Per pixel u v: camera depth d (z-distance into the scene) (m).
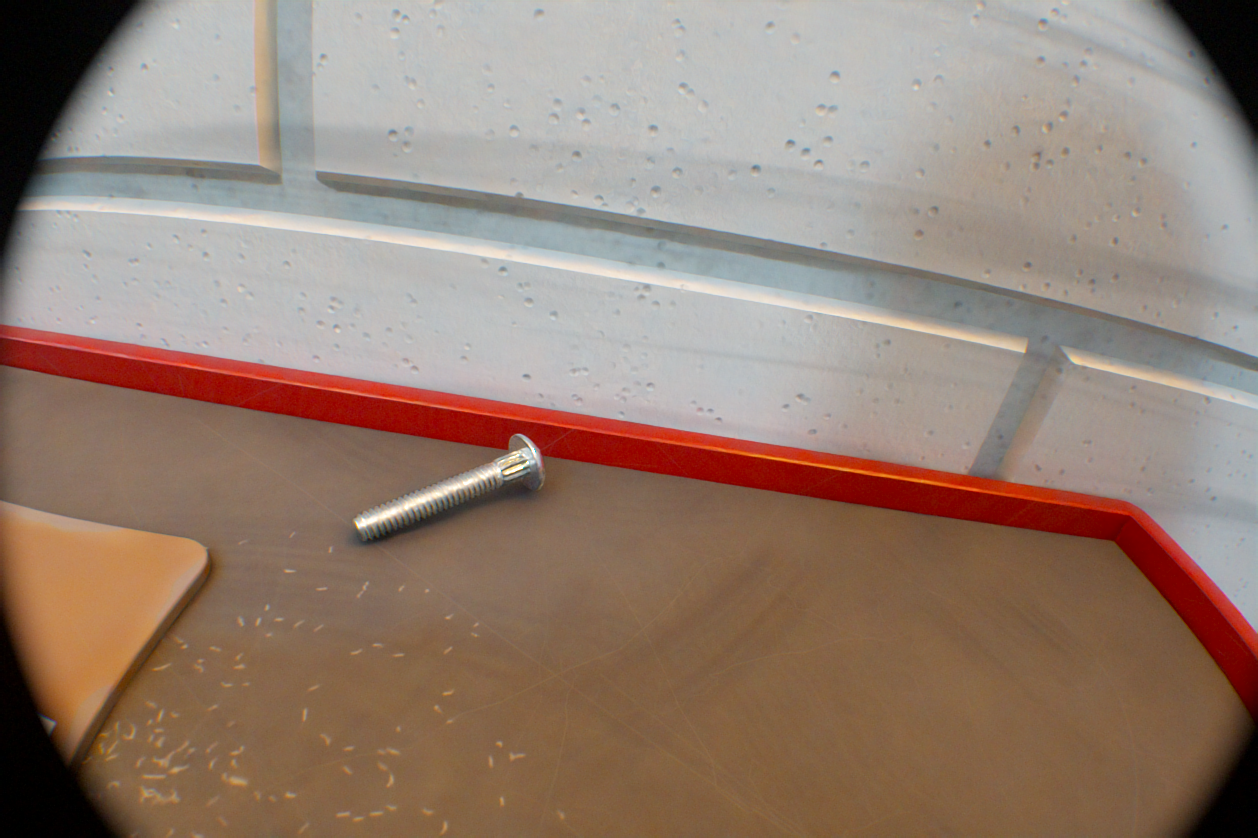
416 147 0.131
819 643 0.115
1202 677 0.118
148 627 0.087
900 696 0.106
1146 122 0.121
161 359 0.149
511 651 0.101
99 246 0.143
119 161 0.135
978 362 0.153
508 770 0.083
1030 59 0.117
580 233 0.145
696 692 0.100
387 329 0.154
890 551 0.145
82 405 0.140
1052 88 0.119
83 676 0.076
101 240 0.142
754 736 0.094
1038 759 0.096
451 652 0.099
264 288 0.149
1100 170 0.127
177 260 0.145
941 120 0.125
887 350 0.152
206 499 0.120
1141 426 0.160
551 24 0.118
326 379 0.154
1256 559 0.185
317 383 0.152
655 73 0.123
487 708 0.091
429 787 0.078
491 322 0.152
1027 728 0.102
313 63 0.122
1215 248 0.133
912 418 0.162
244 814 0.069
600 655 0.104
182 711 0.079
